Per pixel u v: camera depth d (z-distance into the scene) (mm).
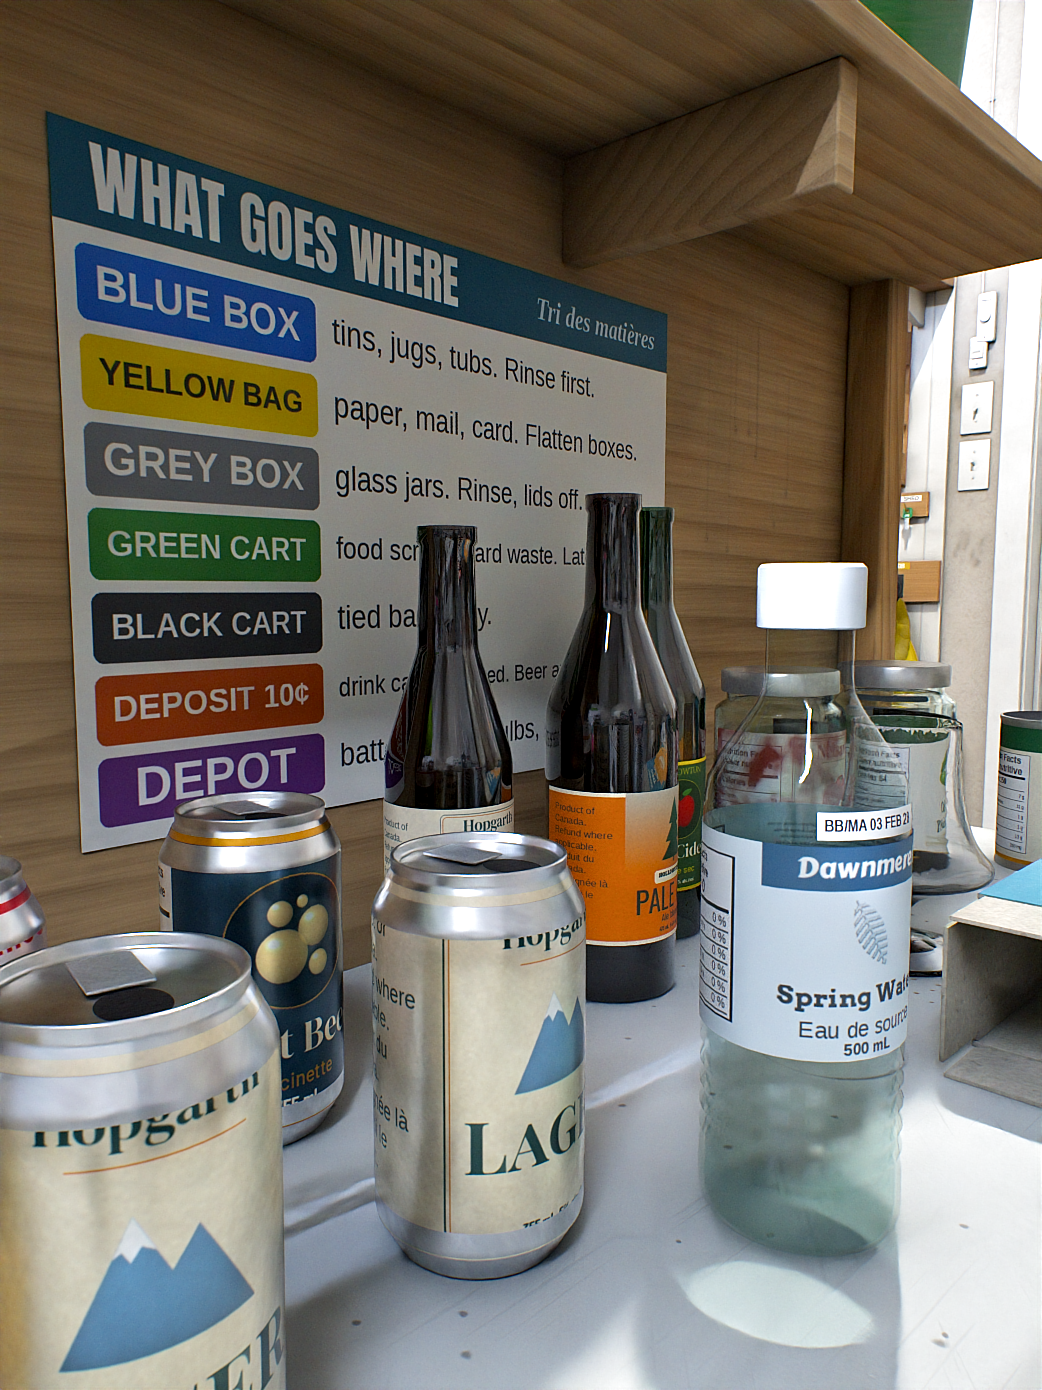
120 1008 210
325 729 539
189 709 483
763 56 518
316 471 525
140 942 248
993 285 2427
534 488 640
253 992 226
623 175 608
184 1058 202
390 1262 320
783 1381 273
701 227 581
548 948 301
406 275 558
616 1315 297
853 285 903
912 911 665
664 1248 326
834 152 521
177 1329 202
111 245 443
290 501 515
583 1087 324
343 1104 416
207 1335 206
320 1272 315
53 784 441
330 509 532
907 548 2591
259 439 500
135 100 448
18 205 417
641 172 600
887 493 906
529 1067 301
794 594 315
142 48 449
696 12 478
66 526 438
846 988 308
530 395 632
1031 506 2402
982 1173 369
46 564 433
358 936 565
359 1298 304
